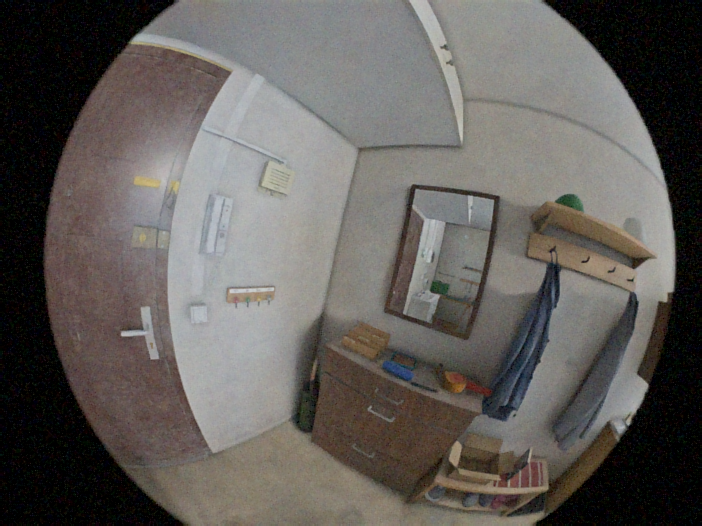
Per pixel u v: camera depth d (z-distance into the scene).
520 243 0.715
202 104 0.395
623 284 0.295
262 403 0.945
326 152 1.001
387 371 0.804
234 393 0.767
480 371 0.764
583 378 0.390
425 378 0.776
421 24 0.236
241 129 0.578
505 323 0.731
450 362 0.855
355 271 1.189
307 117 0.818
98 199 0.167
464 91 0.763
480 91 0.703
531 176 0.668
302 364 1.226
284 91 0.653
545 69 0.270
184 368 0.531
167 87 0.235
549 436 0.397
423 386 0.692
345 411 0.857
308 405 1.092
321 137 0.937
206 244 0.558
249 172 0.678
